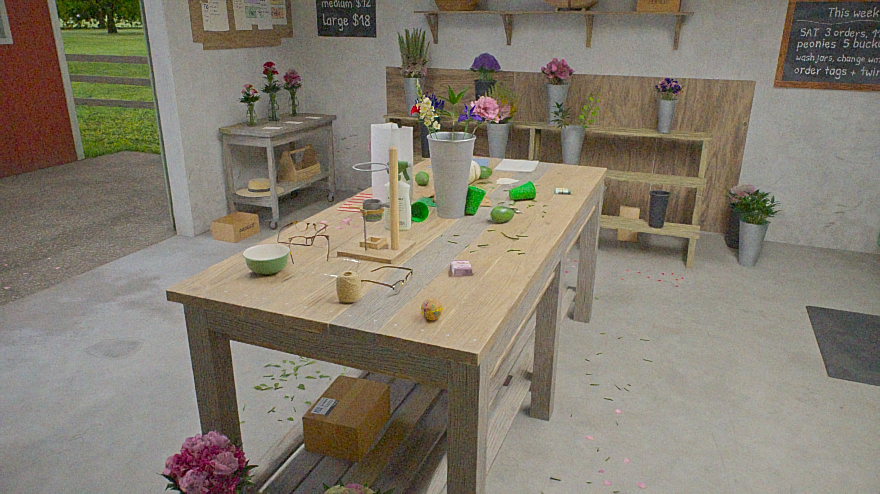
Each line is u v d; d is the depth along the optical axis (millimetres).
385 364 1722
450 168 2496
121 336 3502
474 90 5580
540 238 2372
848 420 2815
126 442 2638
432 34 5492
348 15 5803
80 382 3063
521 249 2259
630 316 3777
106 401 2915
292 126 5182
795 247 4931
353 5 5754
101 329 3578
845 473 2487
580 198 2897
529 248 2269
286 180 5659
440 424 2472
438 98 5250
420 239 2353
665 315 3793
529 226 2507
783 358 3324
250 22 5336
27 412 2831
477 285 1955
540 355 2702
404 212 2417
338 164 6354
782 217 4976
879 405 2926
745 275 4389
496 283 1971
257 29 5440
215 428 2071
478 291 1913
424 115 2415
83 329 3576
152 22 4546
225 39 5096
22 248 4795
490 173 3216
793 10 4506
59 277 4276
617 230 5294
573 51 5171
